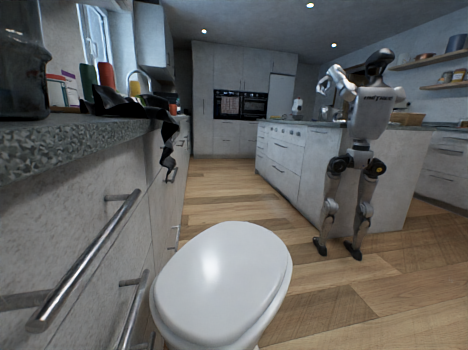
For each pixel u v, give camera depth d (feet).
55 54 3.186
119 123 0.810
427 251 4.585
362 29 9.070
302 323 2.841
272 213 6.095
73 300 0.637
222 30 9.818
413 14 7.653
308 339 2.638
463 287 3.602
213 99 12.252
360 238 4.192
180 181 4.946
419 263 4.177
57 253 0.568
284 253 1.765
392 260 4.233
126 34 7.217
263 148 8.941
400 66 8.647
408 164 4.816
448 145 6.625
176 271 1.509
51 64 3.093
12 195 0.433
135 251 1.279
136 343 1.266
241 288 1.382
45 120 0.600
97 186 0.804
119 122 0.810
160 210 2.177
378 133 3.462
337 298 3.266
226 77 12.066
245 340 1.123
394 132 4.435
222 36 10.555
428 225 5.778
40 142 0.396
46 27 3.002
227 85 12.211
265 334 2.676
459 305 3.236
